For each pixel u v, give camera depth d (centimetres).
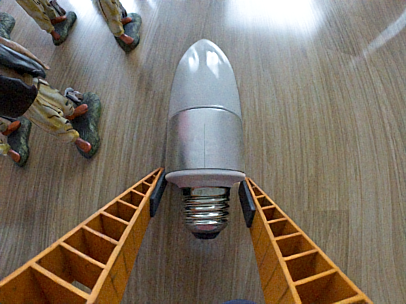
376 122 13.8
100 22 16.9
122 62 15.2
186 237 11.7
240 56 15.3
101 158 13.0
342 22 17.2
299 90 14.5
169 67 15.0
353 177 12.6
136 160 13.0
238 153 9.3
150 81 14.6
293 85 14.6
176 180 9.5
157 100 14.2
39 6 13.3
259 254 7.0
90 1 18.2
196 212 8.9
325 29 16.7
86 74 15.0
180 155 8.9
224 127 9.1
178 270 11.1
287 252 6.8
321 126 13.7
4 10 18.2
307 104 14.1
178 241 11.6
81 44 16.1
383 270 10.7
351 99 14.4
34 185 12.4
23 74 7.1
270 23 16.6
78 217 11.9
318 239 11.5
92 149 12.7
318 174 12.7
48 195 12.2
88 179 12.6
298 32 16.4
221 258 11.3
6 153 11.8
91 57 15.5
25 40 16.8
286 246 6.6
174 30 16.2
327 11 17.7
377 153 13.1
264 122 13.7
